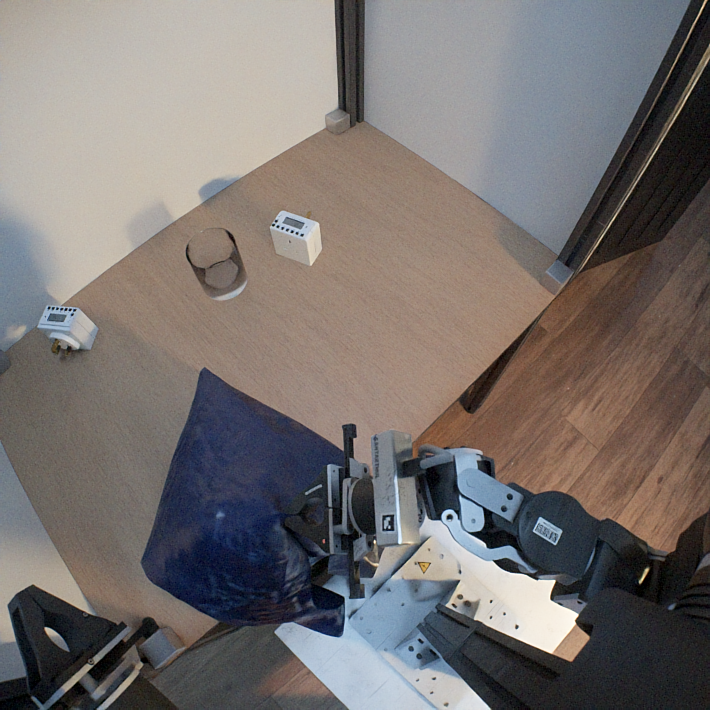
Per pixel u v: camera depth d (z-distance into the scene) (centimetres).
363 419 66.3
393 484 34.5
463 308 74.6
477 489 35.5
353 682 72.3
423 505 43.3
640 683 14.5
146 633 33.4
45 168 55.3
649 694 13.5
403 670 72.5
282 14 65.3
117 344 70.7
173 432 64.8
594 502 132.2
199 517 48.5
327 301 74.6
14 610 25.2
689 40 37.4
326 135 92.4
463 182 85.8
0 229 55.6
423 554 81.5
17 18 38.3
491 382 119.3
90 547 57.1
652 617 17.6
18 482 59.7
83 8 43.5
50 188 58.1
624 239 156.1
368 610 77.1
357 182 86.3
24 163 52.3
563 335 156.9
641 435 141.4
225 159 80.4
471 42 62.0
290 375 69.0
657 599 33.0
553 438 140.9
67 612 27.8
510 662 33.2
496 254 79.5
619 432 141.9
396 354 70.8
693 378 150.6
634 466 137.0
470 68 65.7
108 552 57.0
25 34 40.5
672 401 146.7
